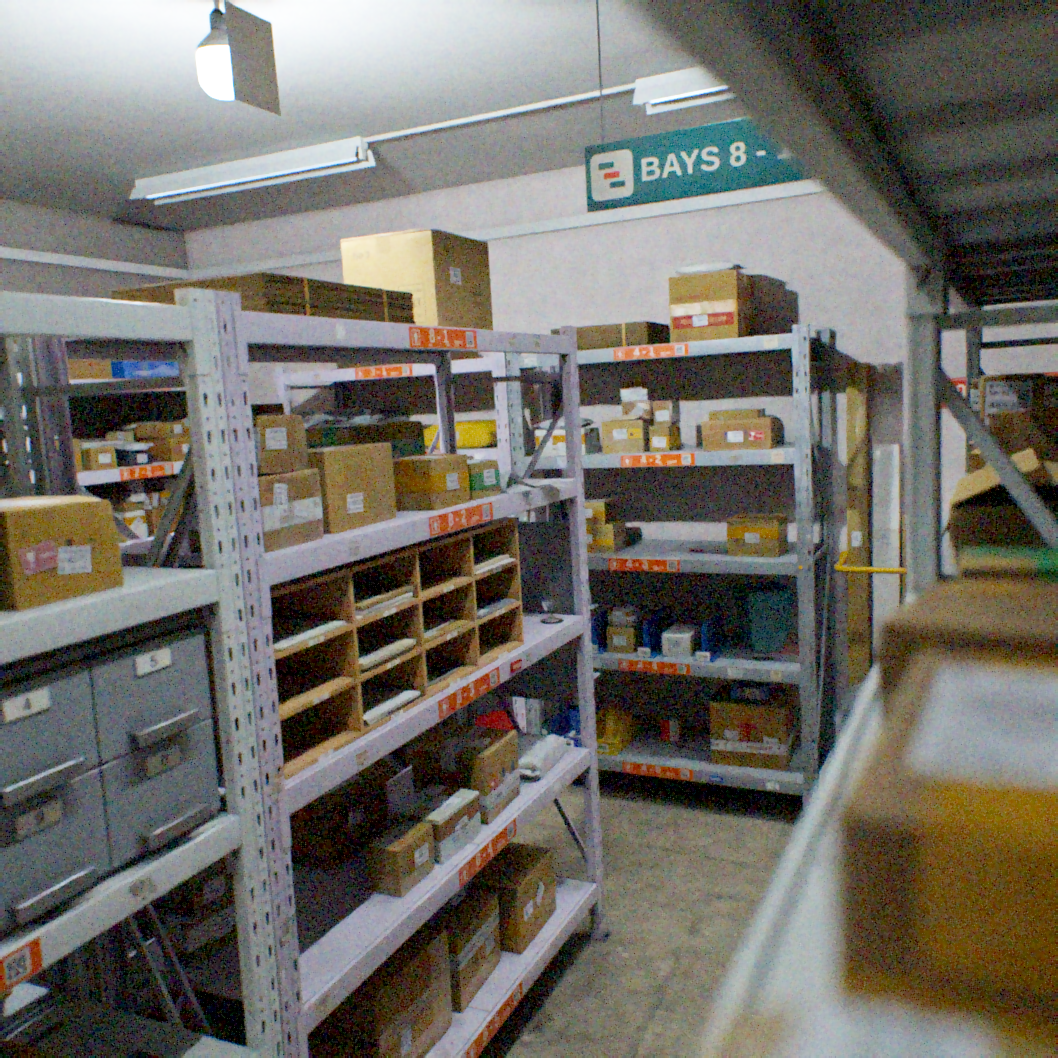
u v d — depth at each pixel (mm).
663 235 4550
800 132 505
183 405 5488
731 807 4342
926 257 1092
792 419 4409
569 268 4773
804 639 3985
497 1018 2690
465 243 2732
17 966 1398
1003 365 4018
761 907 3512
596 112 3811
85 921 1497
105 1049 1836
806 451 3879
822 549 4268
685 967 3178
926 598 649
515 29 2912
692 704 4806
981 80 632
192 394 1701
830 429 4296
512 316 4940
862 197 698
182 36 2837
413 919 2309
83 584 1544
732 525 4152
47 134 3734
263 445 1927
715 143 2388
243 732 1796
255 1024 1841
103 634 1624
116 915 1547
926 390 1191
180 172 4379
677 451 4196
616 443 4281
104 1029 1941
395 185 4873
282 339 1883
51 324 1436
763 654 4287
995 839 296
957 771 342
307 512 2003
